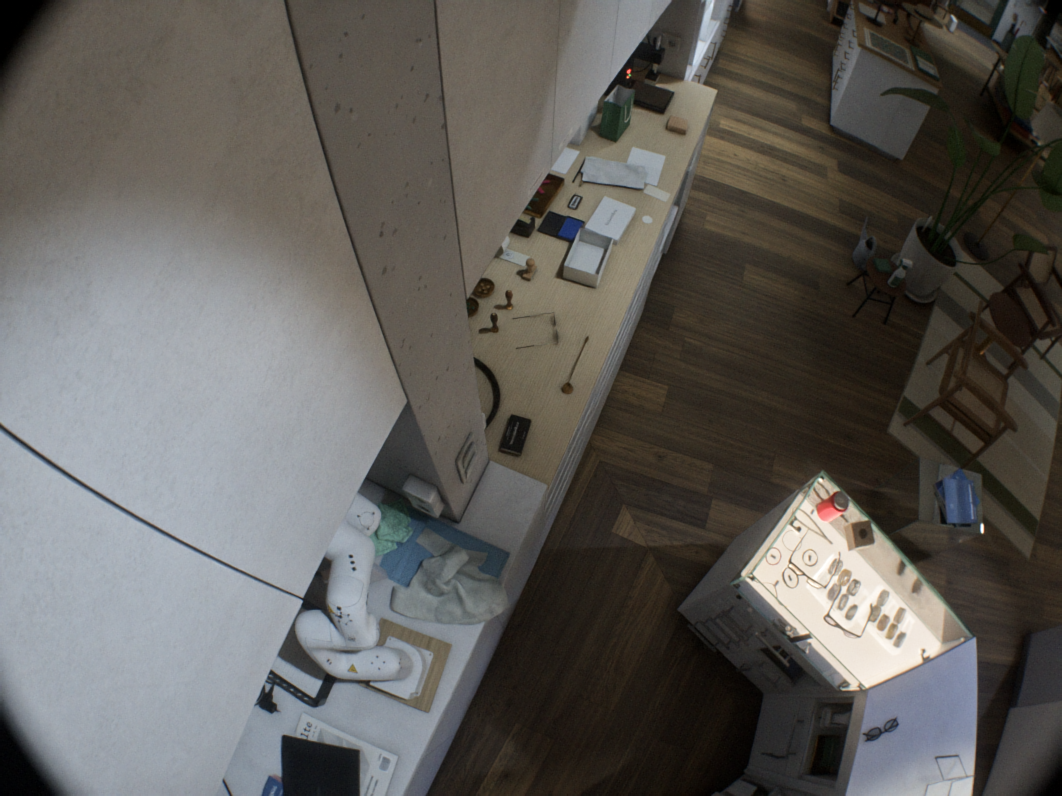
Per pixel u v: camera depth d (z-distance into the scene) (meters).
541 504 1.676
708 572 2.395
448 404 1.120
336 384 0.668
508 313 1.948
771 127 3.953
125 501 0.365
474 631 1.446
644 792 2.017
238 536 0.553
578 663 2.287
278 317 0.508
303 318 0.550
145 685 0.418
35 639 0.264
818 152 3.863
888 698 1.358
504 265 2.039
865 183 3.751
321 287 0.561
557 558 2.495
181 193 0.328
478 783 2.022
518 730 2.143
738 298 3.163
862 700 1.385
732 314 3.110
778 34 4.801
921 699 1.344
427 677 1.370
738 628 1.779
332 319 0.606
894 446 2.782
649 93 2.528
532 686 2.235
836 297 3.214
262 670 0.682
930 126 4.333
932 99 2.369
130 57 0.226
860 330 3.115
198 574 0.489
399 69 0.515
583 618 2.378
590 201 2.199
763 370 2.959
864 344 3.071
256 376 0.505
